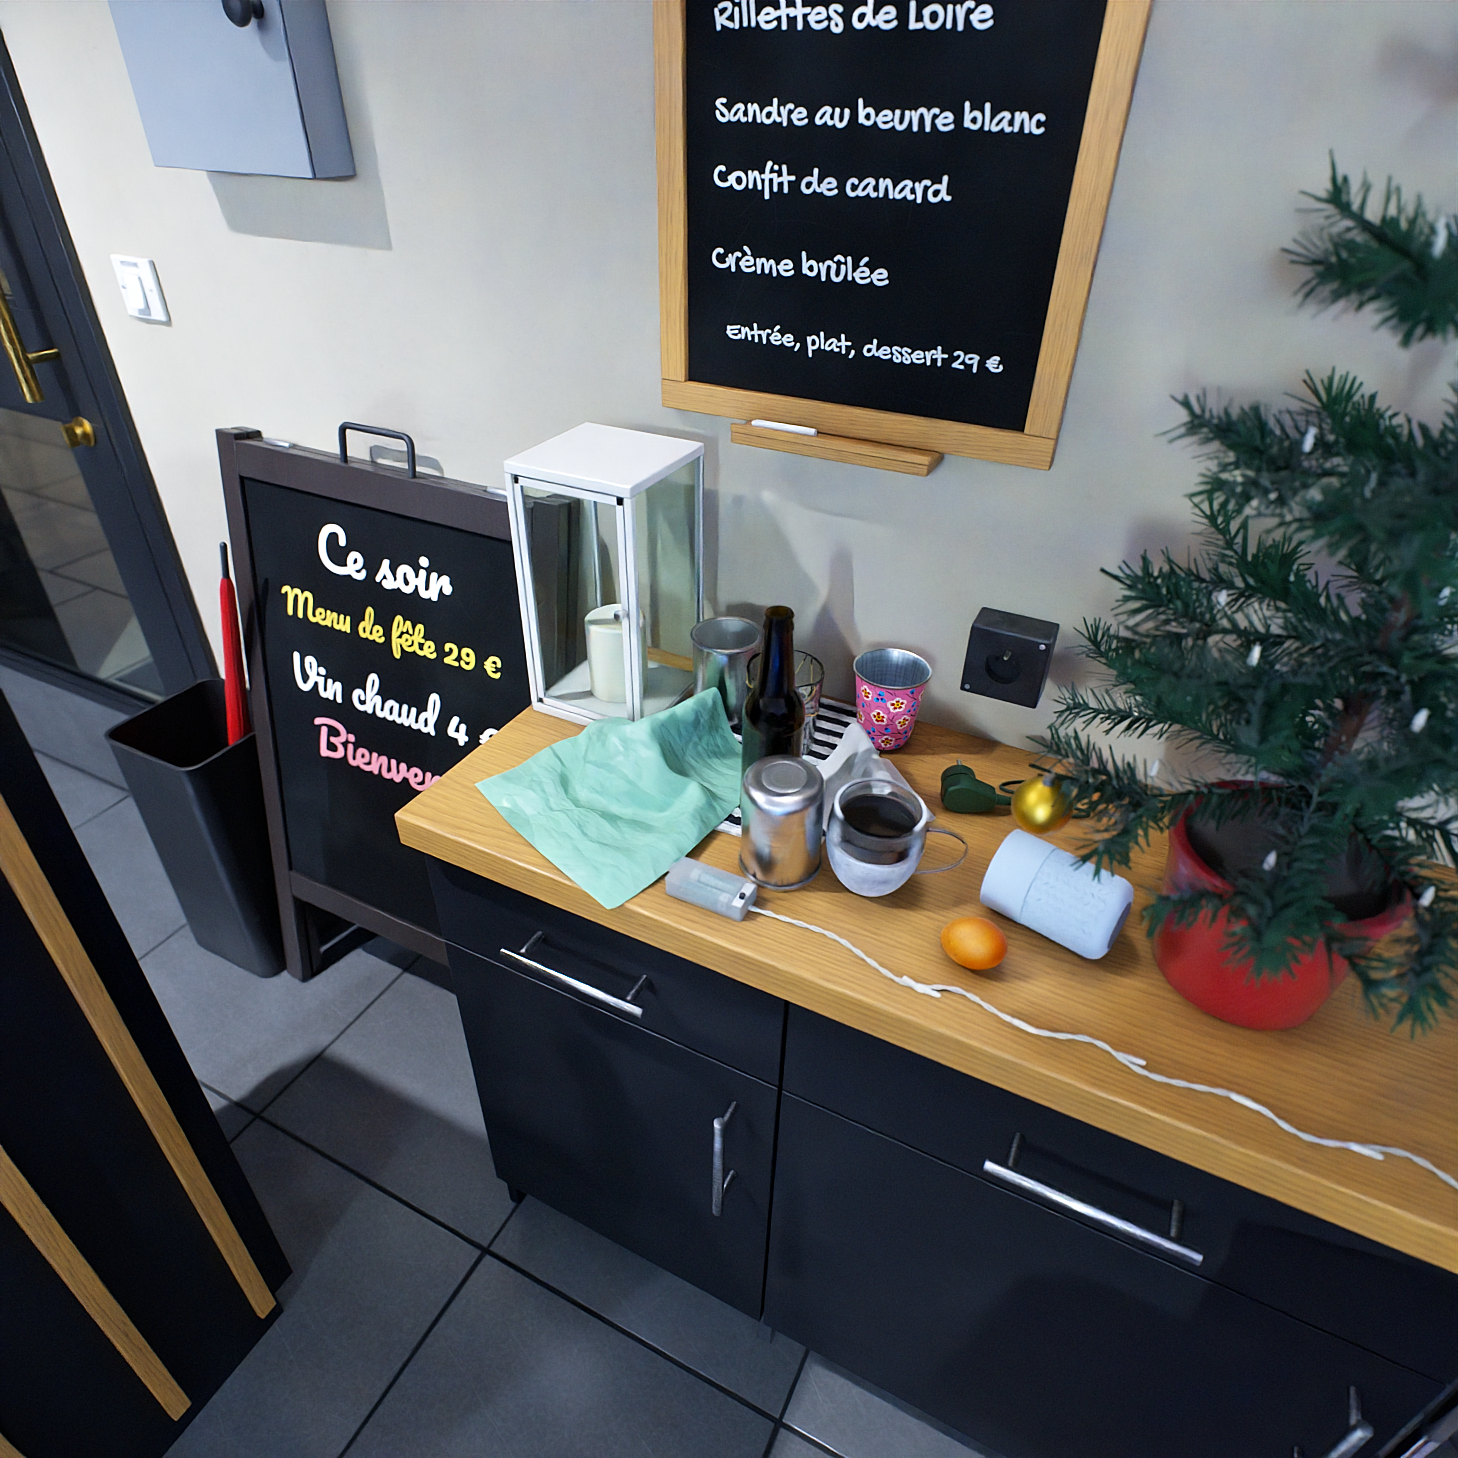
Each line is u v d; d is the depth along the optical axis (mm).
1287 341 769
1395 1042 749
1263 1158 668
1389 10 648
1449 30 640
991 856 921
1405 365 742
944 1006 771
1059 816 684
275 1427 1202
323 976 1799
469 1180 1474
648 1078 1043
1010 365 862
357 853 1574
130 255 1324
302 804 1594
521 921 999
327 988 1776
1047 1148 803
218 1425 1203
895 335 895
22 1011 835
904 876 842
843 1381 1254
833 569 1067
